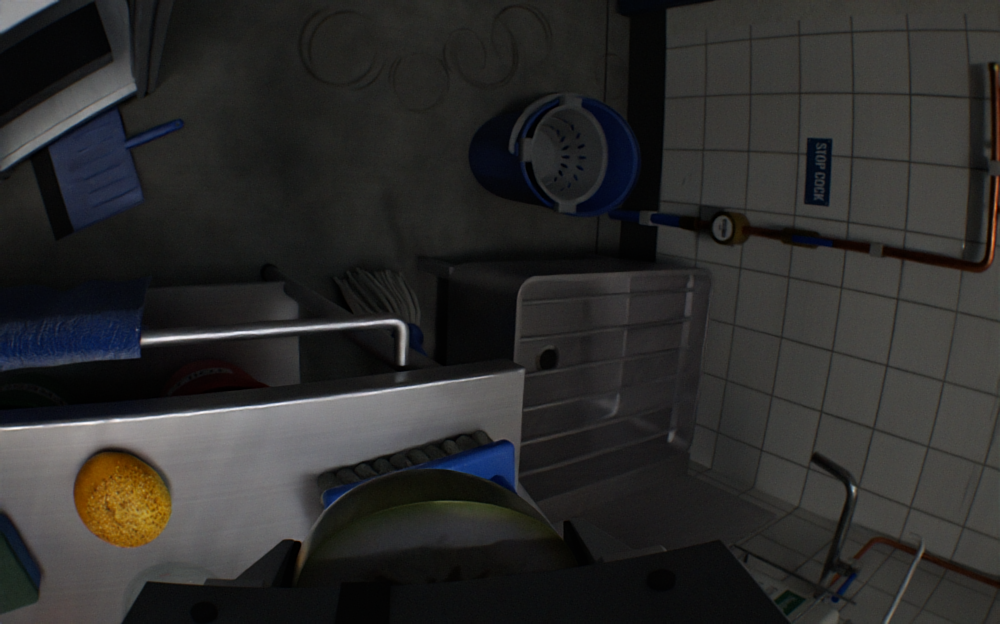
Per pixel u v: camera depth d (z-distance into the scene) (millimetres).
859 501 1195
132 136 1042
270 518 433
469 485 148
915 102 1035
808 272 1317
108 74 872
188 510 393
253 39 1147
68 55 747
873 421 1175
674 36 1592
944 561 952
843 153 1208
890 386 1139
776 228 1385
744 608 101
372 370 1455
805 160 1297
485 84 1490
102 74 865
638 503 1370
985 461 929
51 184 953
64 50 740
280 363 1114
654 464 1440
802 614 723
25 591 291
